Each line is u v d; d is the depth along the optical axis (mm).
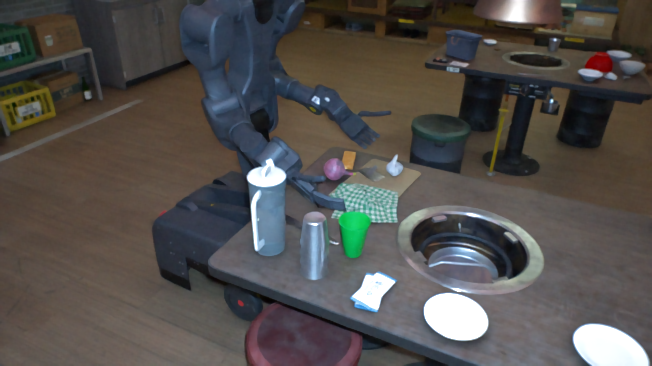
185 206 2058
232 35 1466
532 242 1326
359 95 4455
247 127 1470
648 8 5423
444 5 6348
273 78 1812
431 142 2670
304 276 1190
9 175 3047
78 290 2155
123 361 1825
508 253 1400
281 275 1194
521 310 1103
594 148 3541
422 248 1376
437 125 2721
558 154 3444
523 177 3137
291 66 5225
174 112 4016
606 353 992
